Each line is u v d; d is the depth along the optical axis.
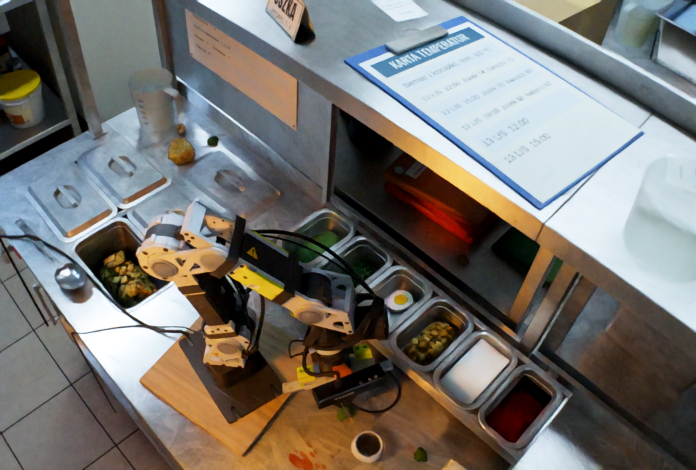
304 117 1.319
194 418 1.100
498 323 1.229
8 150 2.589
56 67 2.534
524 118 0.699
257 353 1.190
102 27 2.578
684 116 0.710
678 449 1.046
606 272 0.563
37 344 2.180
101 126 1.616
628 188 0.636
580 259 0.581
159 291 1.297
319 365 1.058
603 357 1.178
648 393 1.126
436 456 1.091
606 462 1.090
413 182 1.377
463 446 1.106
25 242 1.365
